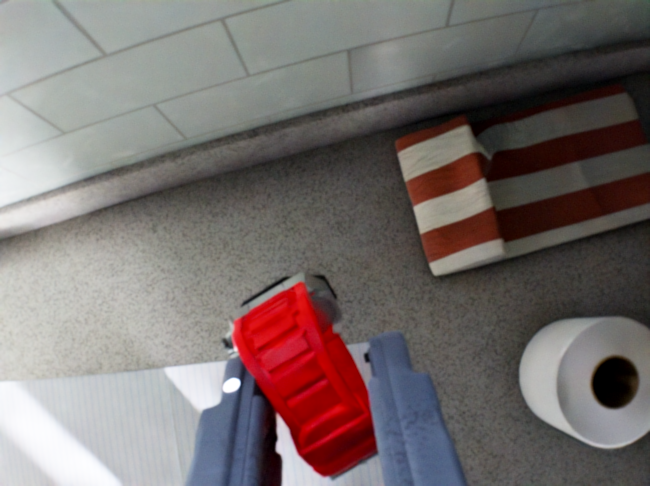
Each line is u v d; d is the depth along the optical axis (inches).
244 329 6.31
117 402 19.75
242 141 18.25
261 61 13.96
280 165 20.83
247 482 4.27
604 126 19.66
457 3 13.25
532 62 17.90
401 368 5.35
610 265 19.22
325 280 7.73
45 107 13.02
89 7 9.87
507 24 14.91
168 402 19.61
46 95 12.49
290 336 5.82
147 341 20.09
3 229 20.02
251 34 12.57
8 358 20.40
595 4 14.55
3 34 9.70
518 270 19.48
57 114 13.56
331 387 5.58
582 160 19.65
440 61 16.48
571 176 19.58
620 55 18.02
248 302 7.22
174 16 11.04
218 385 19.58
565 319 18.69
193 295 20.25
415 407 4.74
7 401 20.07
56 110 13.35
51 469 19.47
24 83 11.66
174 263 20.51
